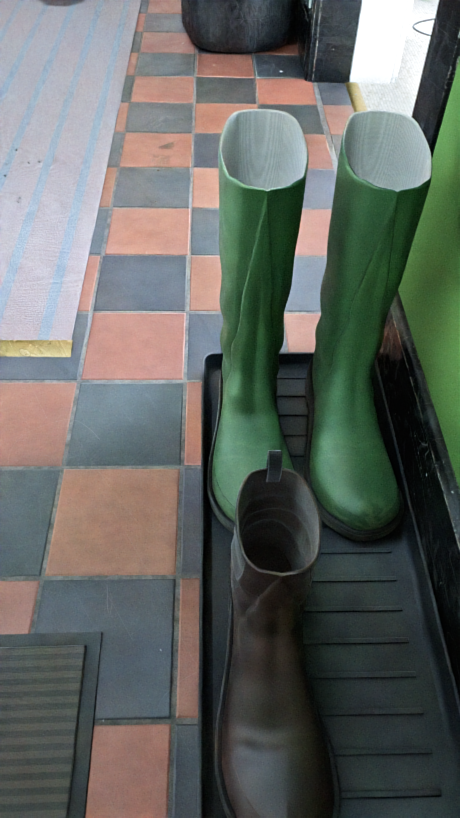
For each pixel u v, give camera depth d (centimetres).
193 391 90.8
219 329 99.6
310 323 101.0
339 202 65.0
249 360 73.4
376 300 68.5
